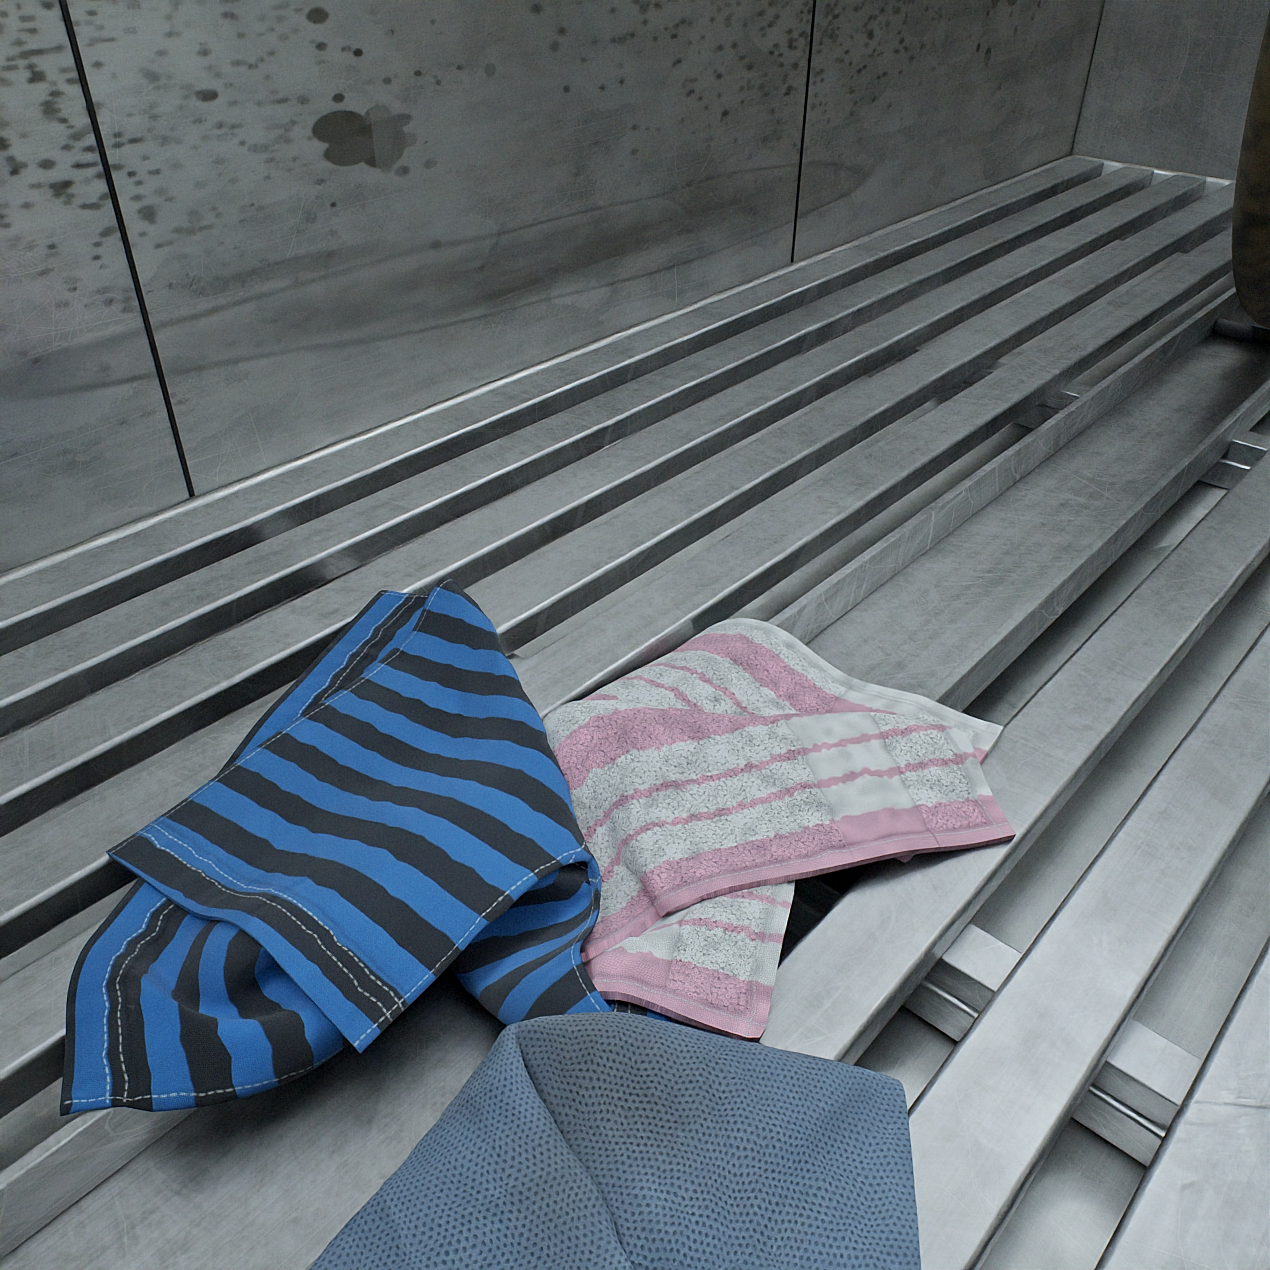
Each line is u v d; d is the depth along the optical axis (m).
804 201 1.059
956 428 0.774
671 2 0.827
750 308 0.974
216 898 0.415
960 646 0.613
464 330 0.802
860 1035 0.380
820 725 0.477
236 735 0.503
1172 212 1.314
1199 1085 0.363
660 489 0.819
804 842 0.434
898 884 0.433
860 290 1.015
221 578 0.611
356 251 0.708
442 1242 0.308
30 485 0.610
